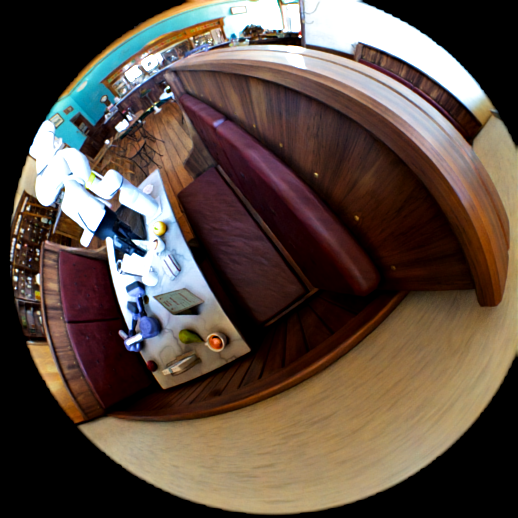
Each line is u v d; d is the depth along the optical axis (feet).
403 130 0.187
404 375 0.287
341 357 0.659
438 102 1.049
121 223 0.943
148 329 1.504
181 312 1.463
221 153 1.626
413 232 0.411
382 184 0.426
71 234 4.514
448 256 0.296
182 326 1.747
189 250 1.949
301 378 0.642
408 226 0.421
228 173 2.418
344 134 0.413
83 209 0.515
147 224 2.123
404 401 0.197
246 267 2.741
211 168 3.281
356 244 0.758
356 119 0.266
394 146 0.235
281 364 0.993
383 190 0.439
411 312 0.535
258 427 0.416
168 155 5.769
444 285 0.347
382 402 0.254
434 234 0.324
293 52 0.313
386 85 0.219
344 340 0.683
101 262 2.629
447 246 0.288
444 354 0.213
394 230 0.501
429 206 0.297
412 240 0.433
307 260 1.396
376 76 0.230
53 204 4.071
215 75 0.633
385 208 0.482
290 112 0.532
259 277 2.686
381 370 0.390
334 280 0.989
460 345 0.176
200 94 1.156
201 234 2.956
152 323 1.590
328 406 0.384
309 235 0.874
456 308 0.292
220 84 0.711
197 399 0.960
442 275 0.346
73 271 1.572
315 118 0.457
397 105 0.186
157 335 1.748
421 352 0.307
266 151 0.924
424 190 0.286
